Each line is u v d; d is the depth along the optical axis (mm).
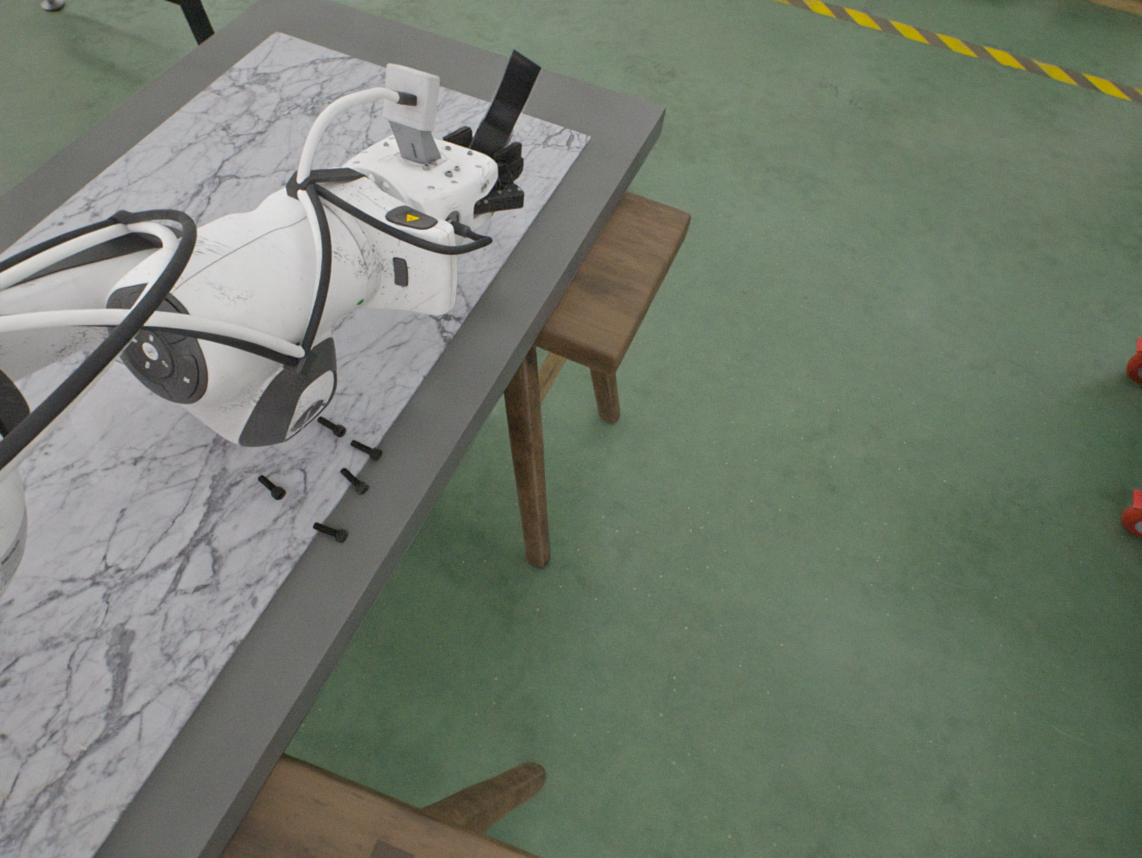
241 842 422
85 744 406
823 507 1187
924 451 1252
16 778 396
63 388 208
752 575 1119
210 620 445
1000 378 1344
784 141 1688
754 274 1458
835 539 1157
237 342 331
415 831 429
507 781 748
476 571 1104
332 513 490
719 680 1033
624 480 1197
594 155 699
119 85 1694
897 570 1134
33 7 1848
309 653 440
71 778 397
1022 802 966
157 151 671
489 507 1161
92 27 1812
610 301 655
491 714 996
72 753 403
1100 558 1159
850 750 991
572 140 705
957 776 979
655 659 1045
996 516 1191
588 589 1096
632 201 727
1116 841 946
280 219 380
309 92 727
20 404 315
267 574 462
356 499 496
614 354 624
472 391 547
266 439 442
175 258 258
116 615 445
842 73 1845
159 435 513
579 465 1209
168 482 494
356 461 508
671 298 1415
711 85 1793
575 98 745
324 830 427
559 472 1200
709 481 1203
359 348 561
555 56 1831
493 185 550
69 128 1606
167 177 653
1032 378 1347
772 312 1407
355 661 1026
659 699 1016
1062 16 2038
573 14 1937
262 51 761
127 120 697
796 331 1384
